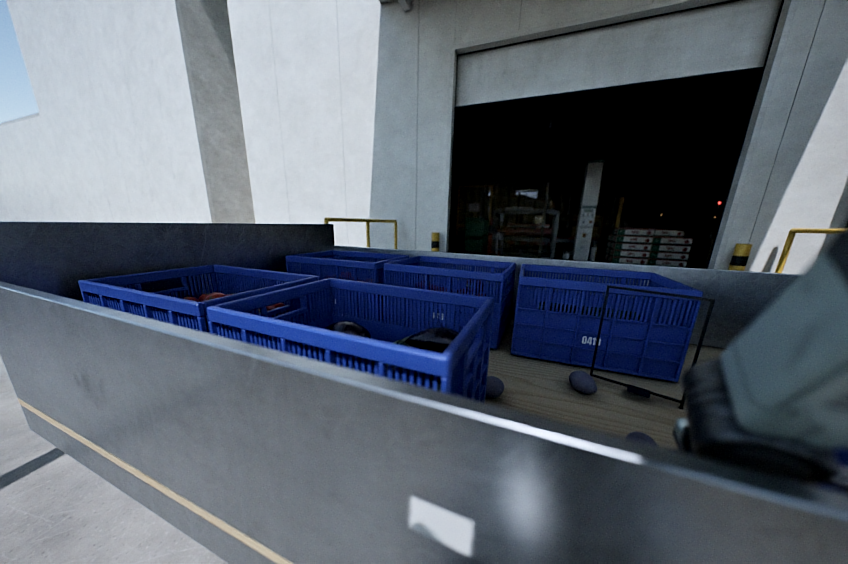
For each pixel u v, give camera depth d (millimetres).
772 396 168
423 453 257
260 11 3999
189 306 578
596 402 773
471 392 554
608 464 196
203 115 6481
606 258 6122
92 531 977
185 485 466
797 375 153
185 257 1026
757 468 206
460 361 460
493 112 21844
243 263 1231
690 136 17903
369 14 3456
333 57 3753
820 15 2199
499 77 3213
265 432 344
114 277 801
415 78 3427
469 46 3135
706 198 18781
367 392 265
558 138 21097
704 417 222
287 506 364
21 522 1000
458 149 13986
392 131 3684
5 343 661
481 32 3064
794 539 165
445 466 250
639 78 2773
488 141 22924
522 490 226
